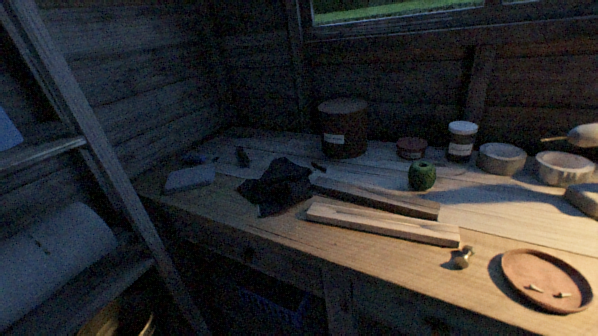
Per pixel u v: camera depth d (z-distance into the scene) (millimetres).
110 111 858
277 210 660
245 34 1069
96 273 696
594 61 635
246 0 997
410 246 526
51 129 610
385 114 951
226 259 1340
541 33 624
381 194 650
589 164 611
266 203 707
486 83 723
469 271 463
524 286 424
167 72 1015
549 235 509
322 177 751
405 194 671
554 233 511
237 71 1182
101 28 808
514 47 697
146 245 706
